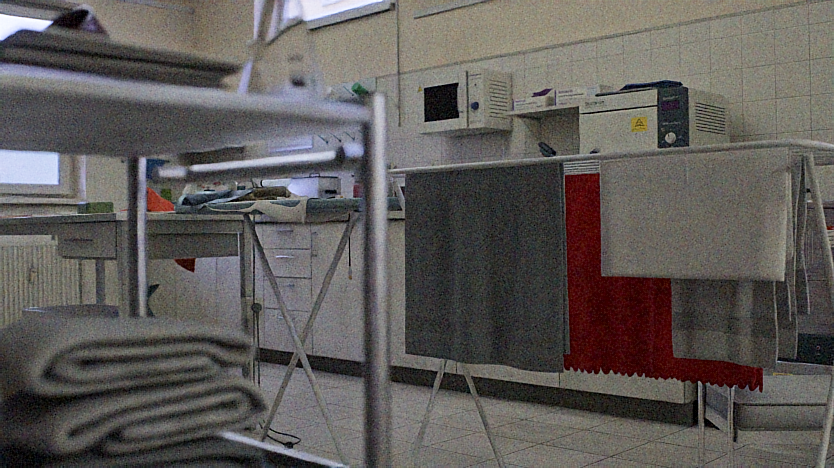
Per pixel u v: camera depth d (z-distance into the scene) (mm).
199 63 756
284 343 5221
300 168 982
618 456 3109
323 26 5906
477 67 4974
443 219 2168
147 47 717
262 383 4714
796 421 2238
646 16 4243
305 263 5076
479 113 4646
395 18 5395
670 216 1833
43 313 3978
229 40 6626
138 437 775
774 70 3818
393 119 5439
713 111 3763
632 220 1889
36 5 6243
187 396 837
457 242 2126
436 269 2176
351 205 2572
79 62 684
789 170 1674
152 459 791
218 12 6723
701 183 1784
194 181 1133
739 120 3932
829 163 2030
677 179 1821
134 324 858
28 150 1014
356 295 4783
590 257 2411
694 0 4070
